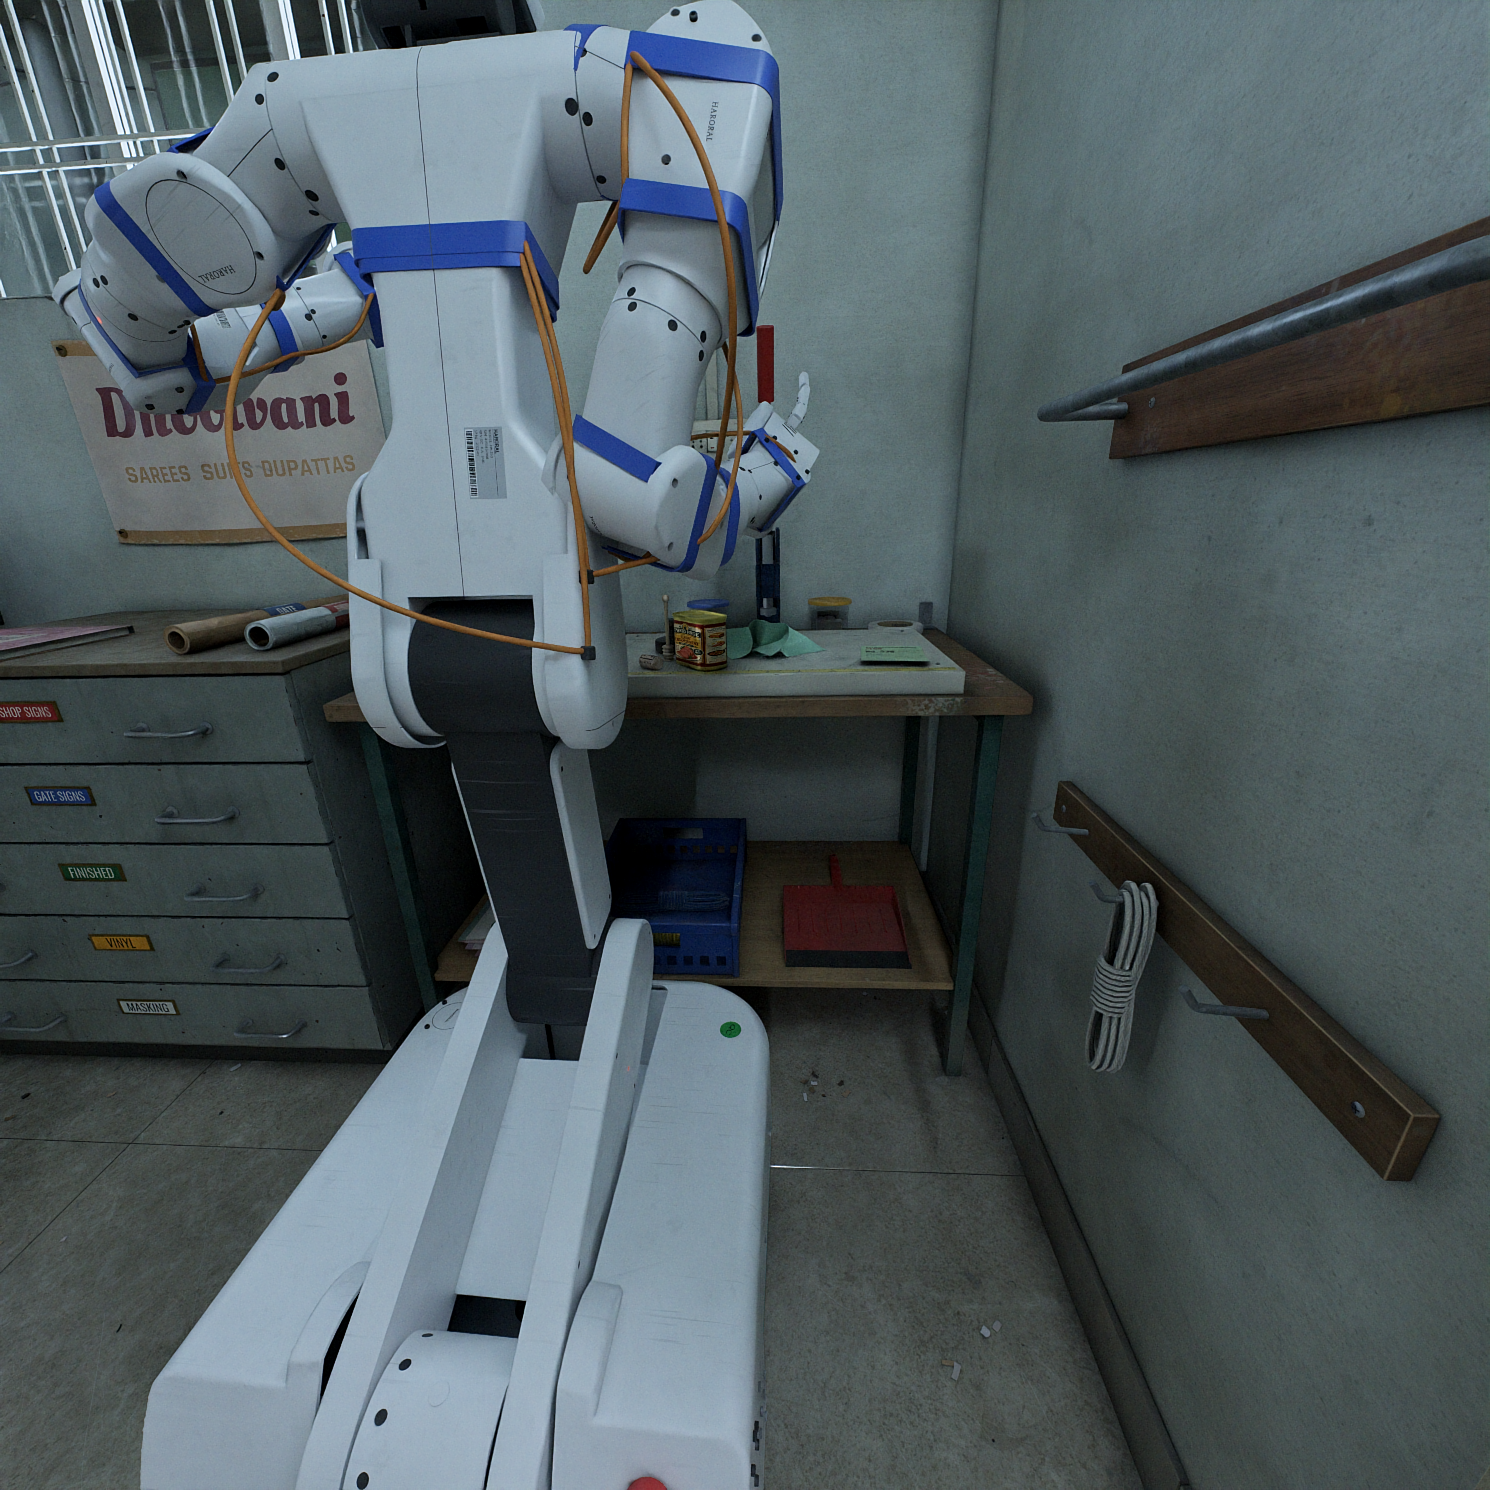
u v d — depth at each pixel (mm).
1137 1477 735
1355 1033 469
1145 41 719
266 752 1047
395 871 1175
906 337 1360
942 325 1349
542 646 539
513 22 532
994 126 1201
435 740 675
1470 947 391
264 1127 1197
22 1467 769
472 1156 702
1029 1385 815
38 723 1054
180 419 1490
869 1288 922
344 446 1490
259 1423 533
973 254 1304
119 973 1227
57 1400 828
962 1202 1032
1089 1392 806
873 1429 780
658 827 1610
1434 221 408
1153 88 705
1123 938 679
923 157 1256
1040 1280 925
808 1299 911
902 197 1279
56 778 1088
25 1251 1002
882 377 1388
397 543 569
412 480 556
